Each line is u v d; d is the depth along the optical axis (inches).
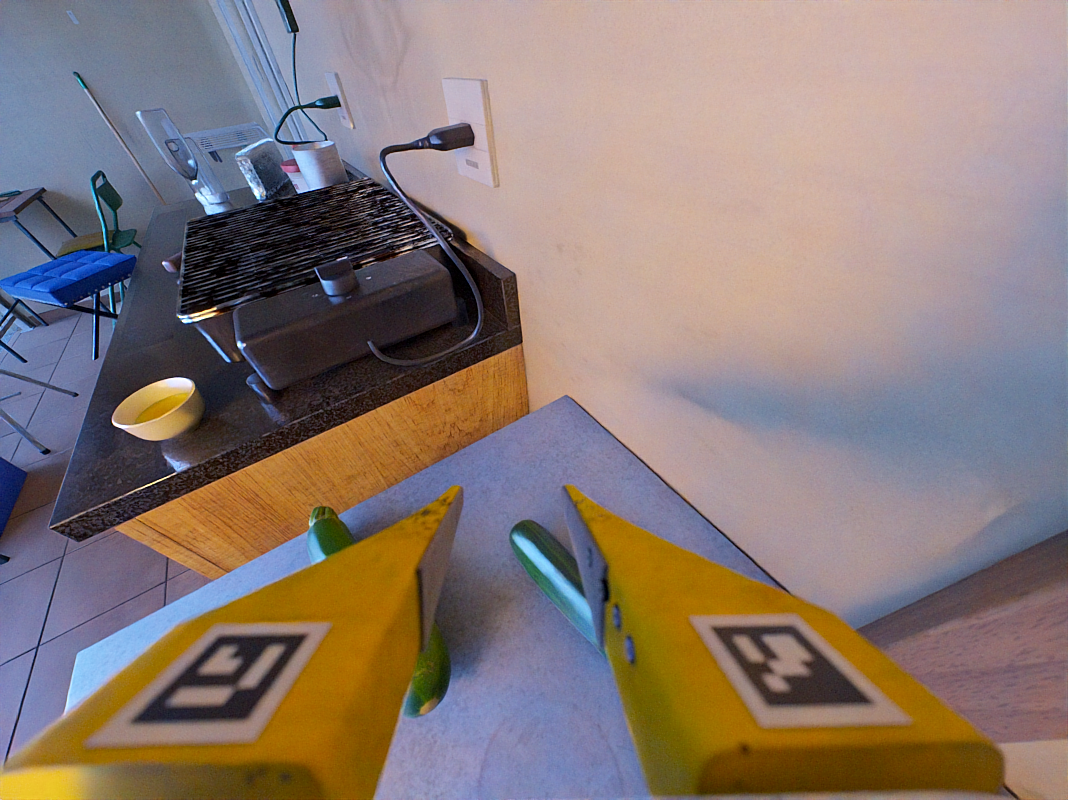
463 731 9.67
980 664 5.91
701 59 7.10
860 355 7.04
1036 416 5.48
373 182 26.82
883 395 7.01
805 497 9.43
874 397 7.15
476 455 15.96
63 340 95.47
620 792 8.68
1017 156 4.65
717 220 8.21
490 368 19.81
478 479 15.09
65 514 13.17
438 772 9.17
